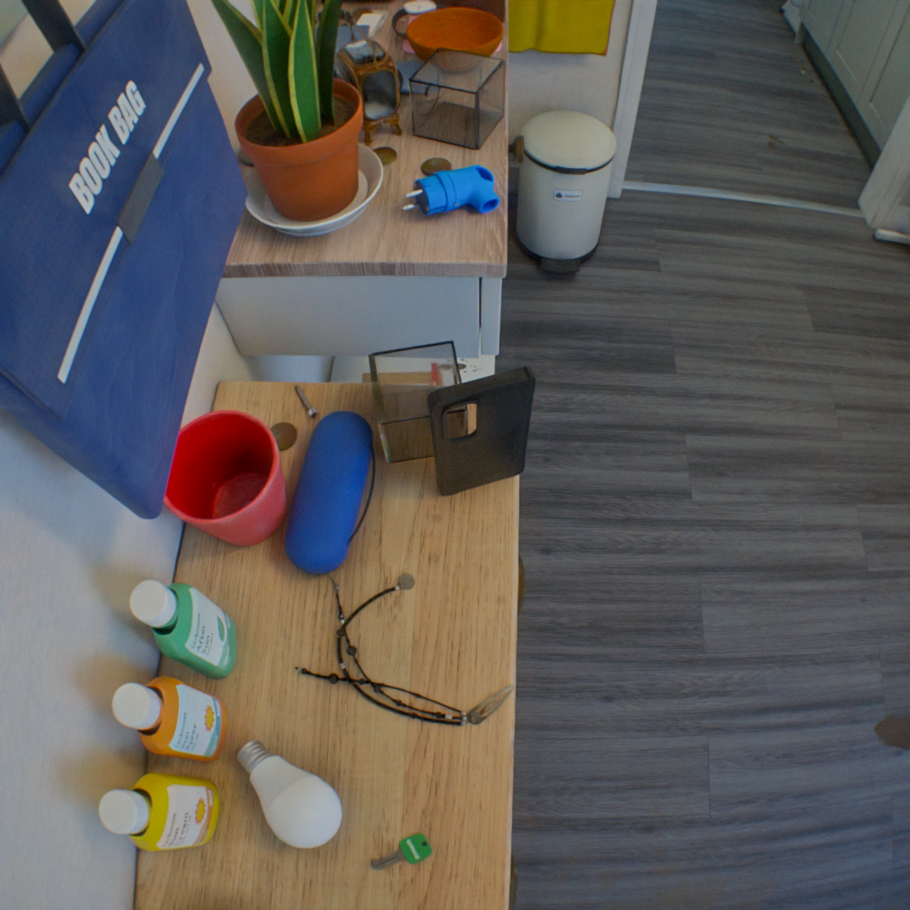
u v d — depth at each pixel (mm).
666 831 1224
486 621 587
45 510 402
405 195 616
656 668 1389
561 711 1351
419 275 639
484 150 701
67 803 396
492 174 681
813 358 1767
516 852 1215
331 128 577
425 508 637
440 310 697
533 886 1180
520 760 1305
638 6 1456
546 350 1774
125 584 514
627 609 1452
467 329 723
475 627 584
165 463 415
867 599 1442
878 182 1936
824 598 1448
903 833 1175
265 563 611
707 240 1973
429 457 662
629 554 1512
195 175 418
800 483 1588
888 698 1327
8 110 244
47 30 267
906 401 1702
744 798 1247
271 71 496
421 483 649
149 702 407
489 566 610
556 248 1849
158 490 406
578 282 1885
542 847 1219
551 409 1690
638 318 1825
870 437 1648
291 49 465
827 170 2172
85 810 418
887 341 1801
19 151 243
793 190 2105
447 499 641
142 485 383
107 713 470
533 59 1642
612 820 1241
